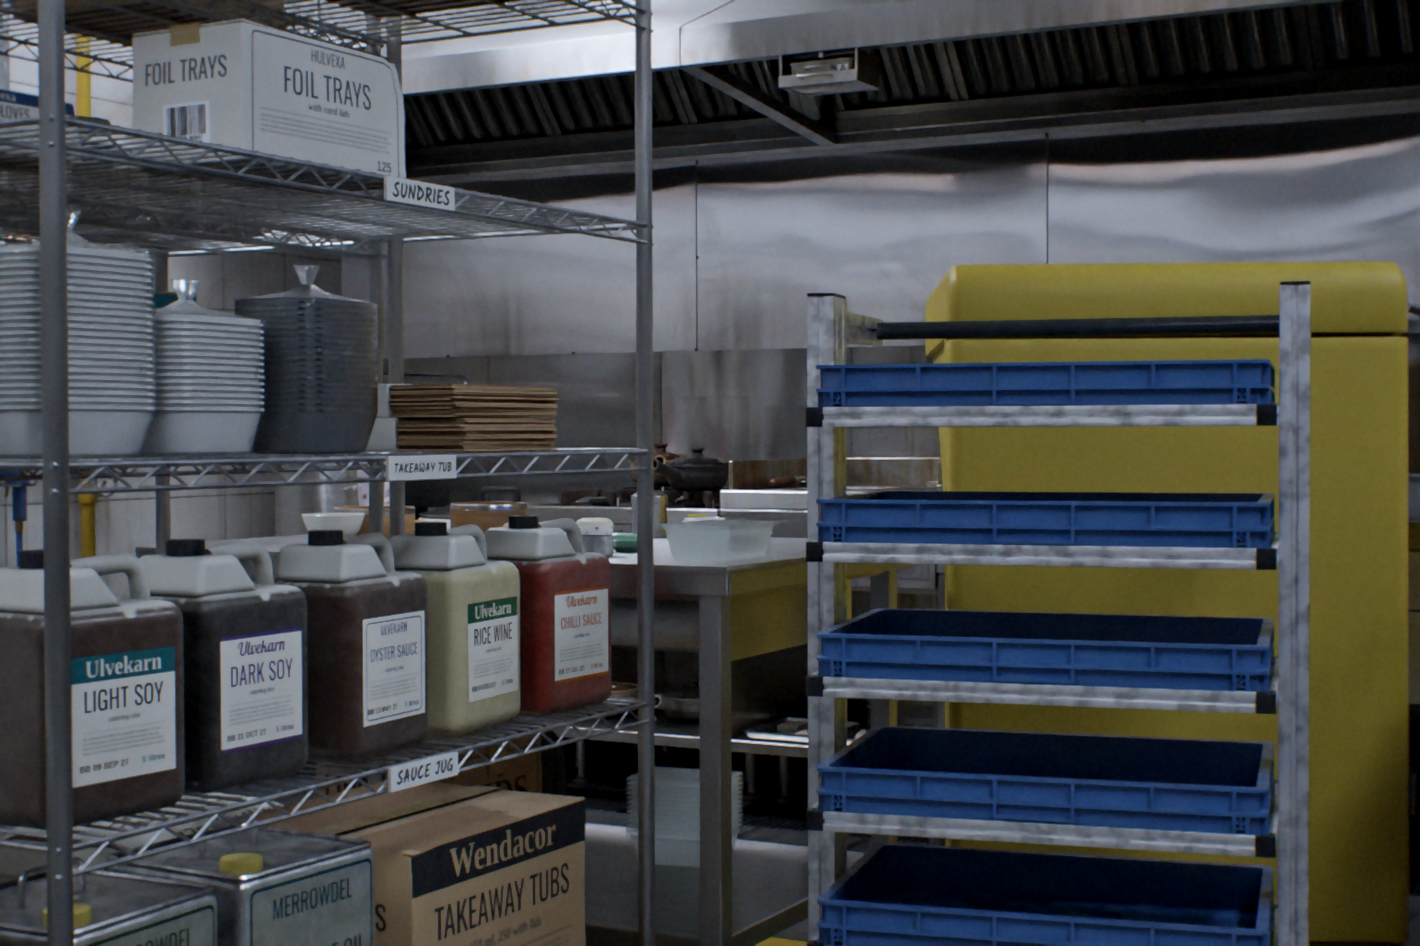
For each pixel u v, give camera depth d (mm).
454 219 2889
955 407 2609
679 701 5353
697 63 5027
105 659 2020
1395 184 5176
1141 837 2556
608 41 5150
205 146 2098
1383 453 3483
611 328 6324
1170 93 5333
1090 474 3508
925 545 2625
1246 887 2894
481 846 2680
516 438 2659
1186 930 2544
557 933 2844
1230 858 3497
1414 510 4346
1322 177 5264
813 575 2847
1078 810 2592
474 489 6448
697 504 5287
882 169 5867
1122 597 3506
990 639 2612
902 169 5837
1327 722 3489
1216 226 5400
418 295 6683
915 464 5509
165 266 3398
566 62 5213
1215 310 3497
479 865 2675
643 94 2930
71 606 2000
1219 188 5395
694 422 6054
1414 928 3927
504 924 2725
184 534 6165
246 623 2221
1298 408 2642
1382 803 3484
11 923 2022
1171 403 2545
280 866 2282
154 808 2088
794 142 5908
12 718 1998
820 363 2845
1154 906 2915
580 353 6381
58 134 1914
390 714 2439
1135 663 2566
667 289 6223
